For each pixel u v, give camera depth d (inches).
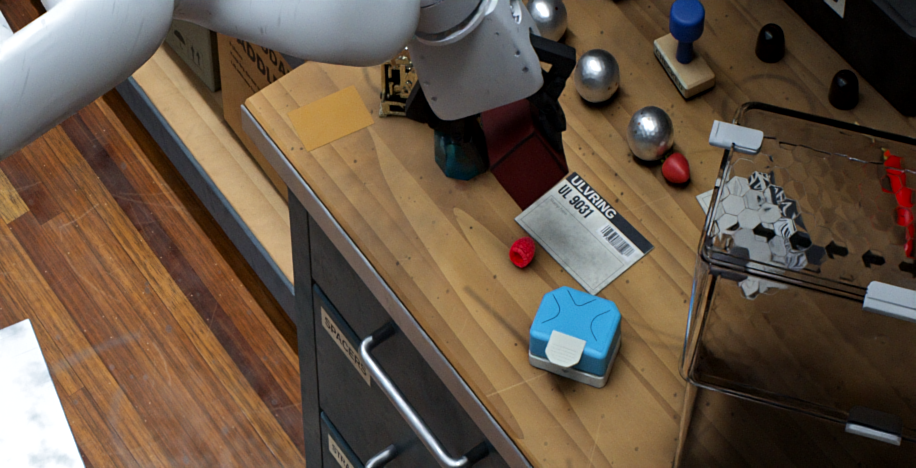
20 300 143.95
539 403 91.86
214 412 138.57
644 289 94.18
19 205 147.73
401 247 96.27
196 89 143.58
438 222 96.76
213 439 137.62
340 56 81.83
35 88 75.31
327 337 106.24
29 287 144.40
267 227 137.75
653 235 95.50
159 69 144.65
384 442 105.29
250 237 137.76
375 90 100.62
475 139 92.09
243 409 138.51
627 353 92.70
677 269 94.54
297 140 99.59
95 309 143.12
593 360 91.13
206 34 140.61
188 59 144.10
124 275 144.25
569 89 99.74
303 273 106.22
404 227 96.77
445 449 96.52
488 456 96.53
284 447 136.92
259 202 138.74
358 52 82.07
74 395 140.04
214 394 139.22
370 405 105.03
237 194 139.18
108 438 138.28
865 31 97.05
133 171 148.34
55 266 145.05
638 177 97.06
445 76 89.07
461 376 93.05
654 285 94.24
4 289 144.49
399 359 100.40
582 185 97.01
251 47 134.37
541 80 89.27
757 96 98.68
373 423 105.53
